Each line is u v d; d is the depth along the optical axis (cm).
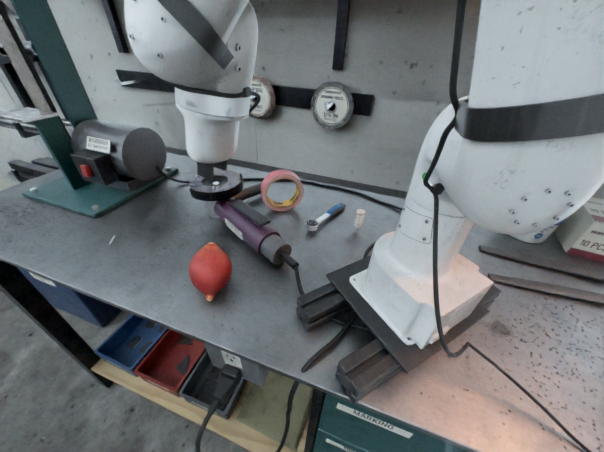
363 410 34.2
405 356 32.2
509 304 44.8
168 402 92.5
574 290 46.5
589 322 42.5
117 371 100.2
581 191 14.4
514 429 30.4
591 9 10.0
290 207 65.6
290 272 49.0
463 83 57.7
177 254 51.9
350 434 40.8
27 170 112.2
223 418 88.8
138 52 19.4
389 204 68.9
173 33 17.8
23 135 92.9
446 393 33.2
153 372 100.0
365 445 41.3
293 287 46.2
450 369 35.6
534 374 35.5
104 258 50.3
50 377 113.6
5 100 115.9
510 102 12.7
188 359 103.9
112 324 134.7
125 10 18.3
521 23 11.1
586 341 39.7
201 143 27.3
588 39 10.5
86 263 49.1
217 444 97.3
